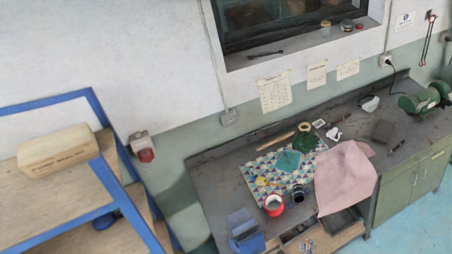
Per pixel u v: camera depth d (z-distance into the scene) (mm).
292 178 1966
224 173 1980
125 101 1575
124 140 1678
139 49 1488
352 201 1971
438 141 2263
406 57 2709
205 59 1700
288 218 1775
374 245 2559
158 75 1604
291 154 2062
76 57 1356
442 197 2914
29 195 1286
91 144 1391
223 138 2052
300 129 2253
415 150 2180
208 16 1591
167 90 1672
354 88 2534
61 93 1397
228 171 1993
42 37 1264
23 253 1551
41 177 1342
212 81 1792
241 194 1876
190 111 1814
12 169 1377
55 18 1253
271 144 2136
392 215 2595
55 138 1383
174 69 1634
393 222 2713
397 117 2416
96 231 1599
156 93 1646
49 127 1445
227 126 1957
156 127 1746
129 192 1770
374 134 2236
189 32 1579
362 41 2301
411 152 2165
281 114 2229
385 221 2577
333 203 1859
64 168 1373
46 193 1289
